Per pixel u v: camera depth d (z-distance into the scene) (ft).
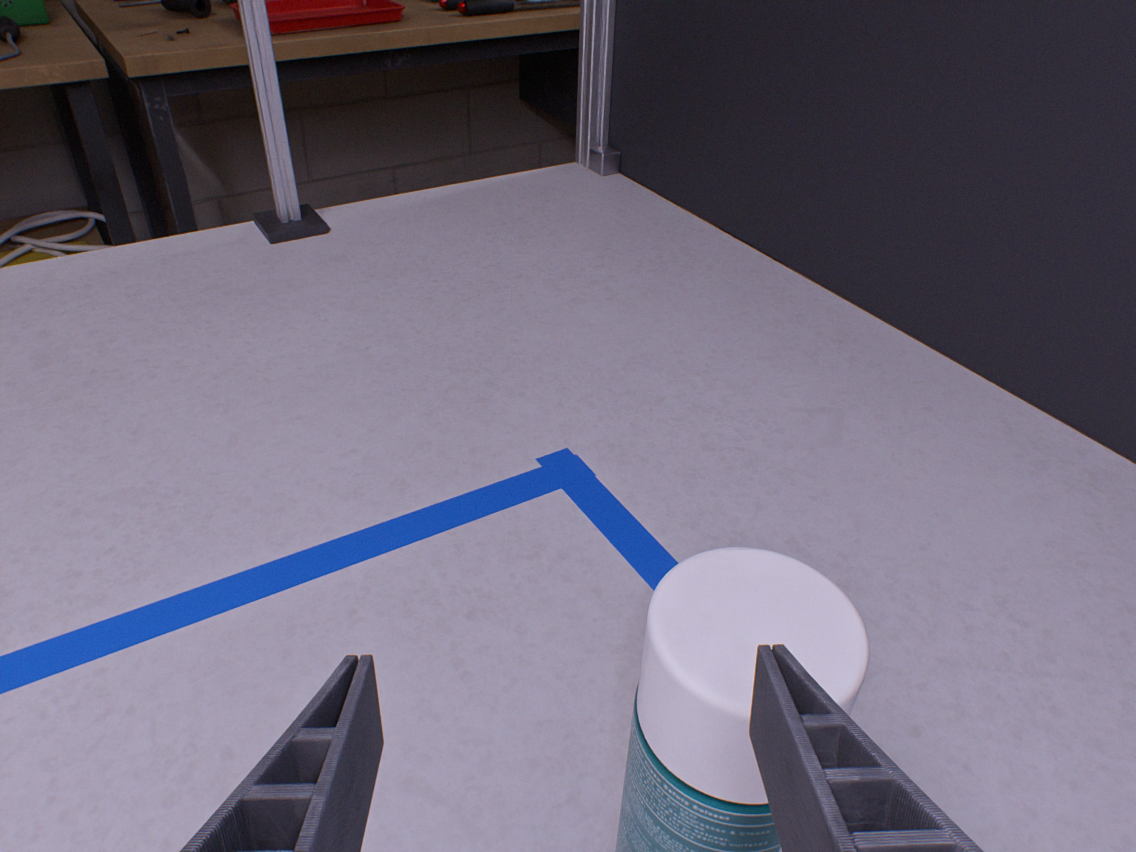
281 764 0.351
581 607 1.561
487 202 3.112
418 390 2.113
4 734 1.311
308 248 2.750
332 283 2.559
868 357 2.313
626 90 3.212
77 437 1.916
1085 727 1.387
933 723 1.384
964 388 2.203
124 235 5.323
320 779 0.334
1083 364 2.007
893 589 1.622
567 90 7.468
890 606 1.587
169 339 2.269
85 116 4.871
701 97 2.868
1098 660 1.499
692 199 3.070
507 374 2.185
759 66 2.603
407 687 1.408
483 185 3.248
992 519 1.794
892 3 2.154
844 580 1.637
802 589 0.788
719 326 2.424
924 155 2.206
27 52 4.763
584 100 3.322
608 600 1.577
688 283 2.636
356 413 2.026
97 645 1.453
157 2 5.939
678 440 1.982
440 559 1.647
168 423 1.970
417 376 2.164
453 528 1.718
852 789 0.335
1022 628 1.554
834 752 0.370
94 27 5.482
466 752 1.315
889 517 1.789
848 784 0.334
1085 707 1.418
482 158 8.543
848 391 2.174
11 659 1.423
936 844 0.303
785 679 0.408
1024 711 1.408
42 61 4.616
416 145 8.080
